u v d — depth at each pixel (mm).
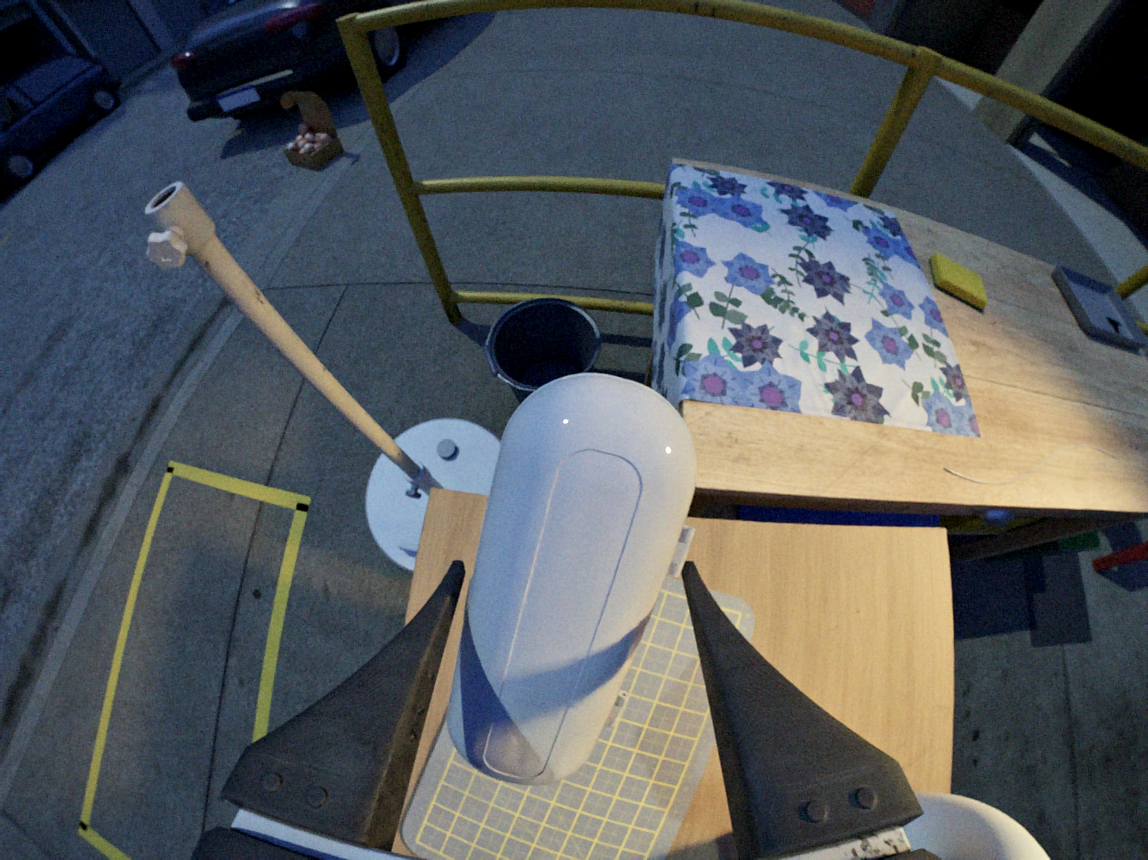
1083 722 684
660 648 349
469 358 1349
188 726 834
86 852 599
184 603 1007
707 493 429
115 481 1200
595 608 112
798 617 354
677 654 346
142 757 768
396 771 69
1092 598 848
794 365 468
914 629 332
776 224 579
